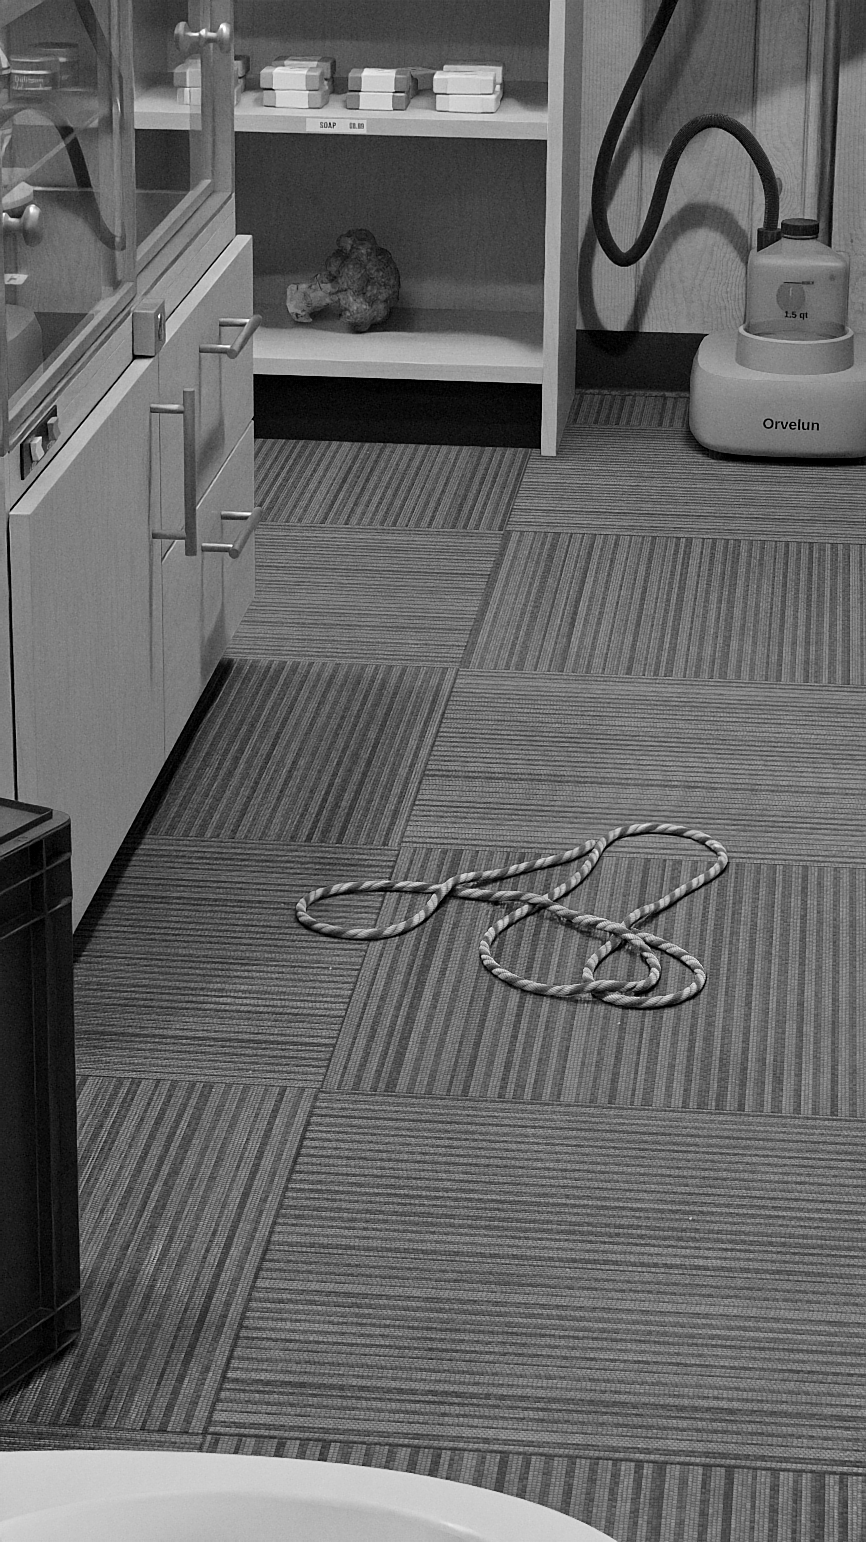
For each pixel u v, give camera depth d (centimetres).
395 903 358.2
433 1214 294.1
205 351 381.1
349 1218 293.2
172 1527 177.2
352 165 549.3
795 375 517.8
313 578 463.8
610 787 390.6
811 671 429.3
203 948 346.8
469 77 512.5
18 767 309.3
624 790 389.7
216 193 409.5
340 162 549.4
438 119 509.1
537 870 367.1
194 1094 315.5
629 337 555.3
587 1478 255.3
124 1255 286.8
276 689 421.2
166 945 347.5
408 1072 320.3
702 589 460.7
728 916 355.8
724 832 377.9
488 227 550.2
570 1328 276.1
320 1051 324.4
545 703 417.2
